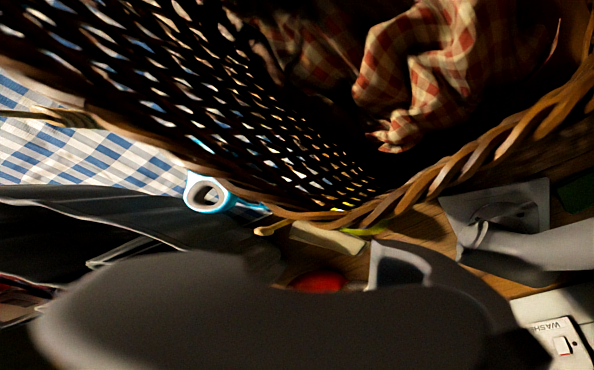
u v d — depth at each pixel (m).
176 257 0.058
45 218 0.219
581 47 0.156
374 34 0.117
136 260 0.054
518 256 0.150
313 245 0.314
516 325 0.056
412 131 0.154
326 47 0.124
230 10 0.123
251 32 0.143
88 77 0.093
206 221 0.220
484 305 0.063
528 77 0.154
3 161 0.201
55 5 0.132
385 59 0.128
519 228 0.218
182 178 0.223
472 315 0.056
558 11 0.142
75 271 0.244
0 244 0.204
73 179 0.218
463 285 0.072
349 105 0.169
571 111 0.097
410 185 0.129
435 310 0.054
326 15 0.115
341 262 0.348
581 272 0.294
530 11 0.141
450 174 0.116
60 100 0.083
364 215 0.139
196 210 0.198
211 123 0.119
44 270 0.225
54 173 0.213
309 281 0.308
